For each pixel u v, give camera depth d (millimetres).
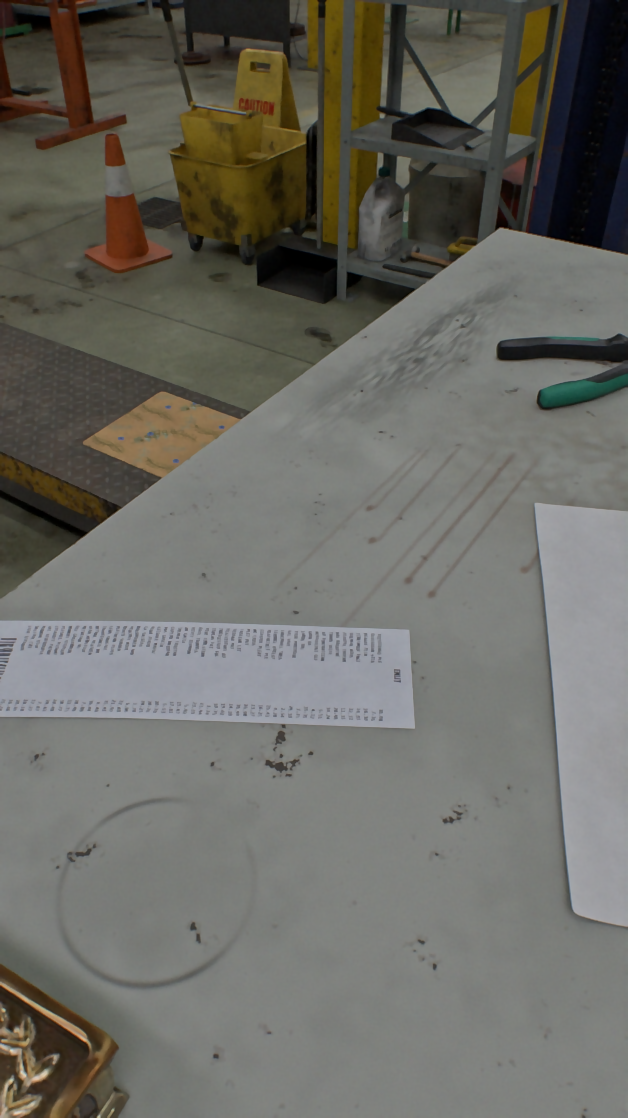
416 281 2773
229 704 440
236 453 619
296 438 634
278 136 3316
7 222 3599
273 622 487
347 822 388
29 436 1994
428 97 5303
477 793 400
